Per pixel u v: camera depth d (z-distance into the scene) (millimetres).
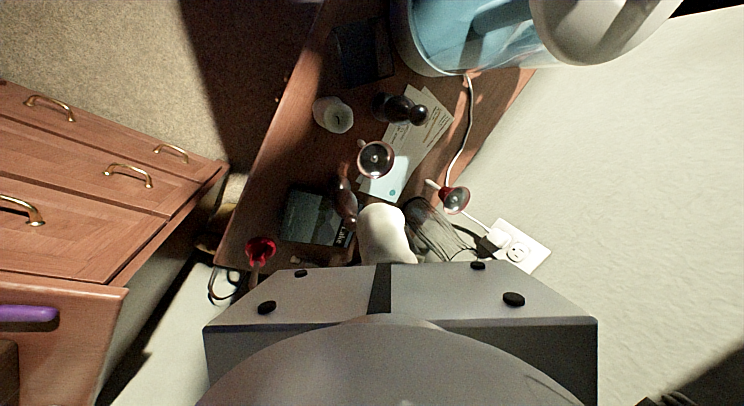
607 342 287
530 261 389
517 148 495
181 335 803
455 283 85
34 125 624
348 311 71
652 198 301
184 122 977
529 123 494
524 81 494
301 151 428
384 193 522
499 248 442
